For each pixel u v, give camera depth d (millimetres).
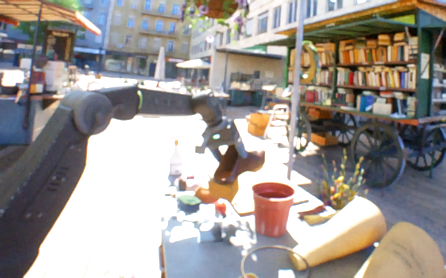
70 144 323
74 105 337
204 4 1293
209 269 554
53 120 326
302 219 859
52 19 3822
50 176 295
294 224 827
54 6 2585
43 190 287
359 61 3643
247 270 566
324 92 4286
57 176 303
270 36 18560
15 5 2822
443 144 3151
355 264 604
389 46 3177
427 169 3607
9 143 2384
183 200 867
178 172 1177
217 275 536
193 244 649
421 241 520
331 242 610
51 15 3558
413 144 3304
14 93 2467
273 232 735
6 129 2377
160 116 548
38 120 2593
